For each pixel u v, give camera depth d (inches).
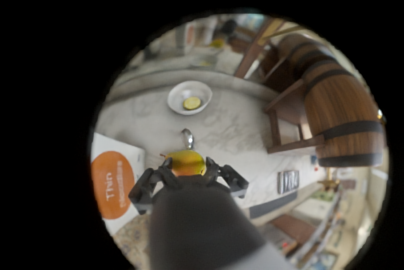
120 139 4.56
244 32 2.41
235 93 12.05
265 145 13.60
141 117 6.19
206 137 10.10
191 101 8.47
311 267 102.70
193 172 5.21
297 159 17.33
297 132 18.29
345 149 4.03
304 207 62.53
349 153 3.69
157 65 3.52
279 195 14.45
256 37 2.86
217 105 10.78
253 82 10.38
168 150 8.16
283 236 36.31
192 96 8.99
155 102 6.99
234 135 11.58
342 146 4.28
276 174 14.26
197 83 7.75
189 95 8.72
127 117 4.87
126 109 4.49
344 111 3.24
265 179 13.24
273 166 14.05
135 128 5.87
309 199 75.79
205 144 10.03
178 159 5.03
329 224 37.48
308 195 84.85
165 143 8.00
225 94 11.33
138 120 5.99
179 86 6.81
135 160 5.01
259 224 53.58
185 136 6.93
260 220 54.02
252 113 13.04
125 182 3.36
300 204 72.85
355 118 2.49
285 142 15.80
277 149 11.56
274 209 59.41
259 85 10.82
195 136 9.56
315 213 47.71
